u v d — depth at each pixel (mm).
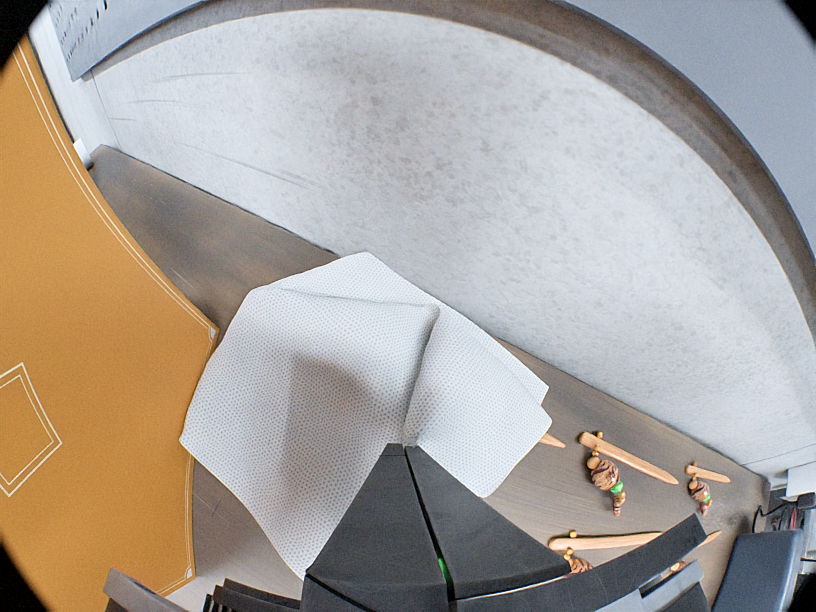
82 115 206
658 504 139
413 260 177
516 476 147
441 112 91
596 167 80
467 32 61
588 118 68
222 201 212
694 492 136
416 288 196
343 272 185
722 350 98
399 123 102
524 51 59
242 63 93
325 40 77
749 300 69
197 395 122
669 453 163
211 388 129
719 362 104
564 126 75
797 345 52
